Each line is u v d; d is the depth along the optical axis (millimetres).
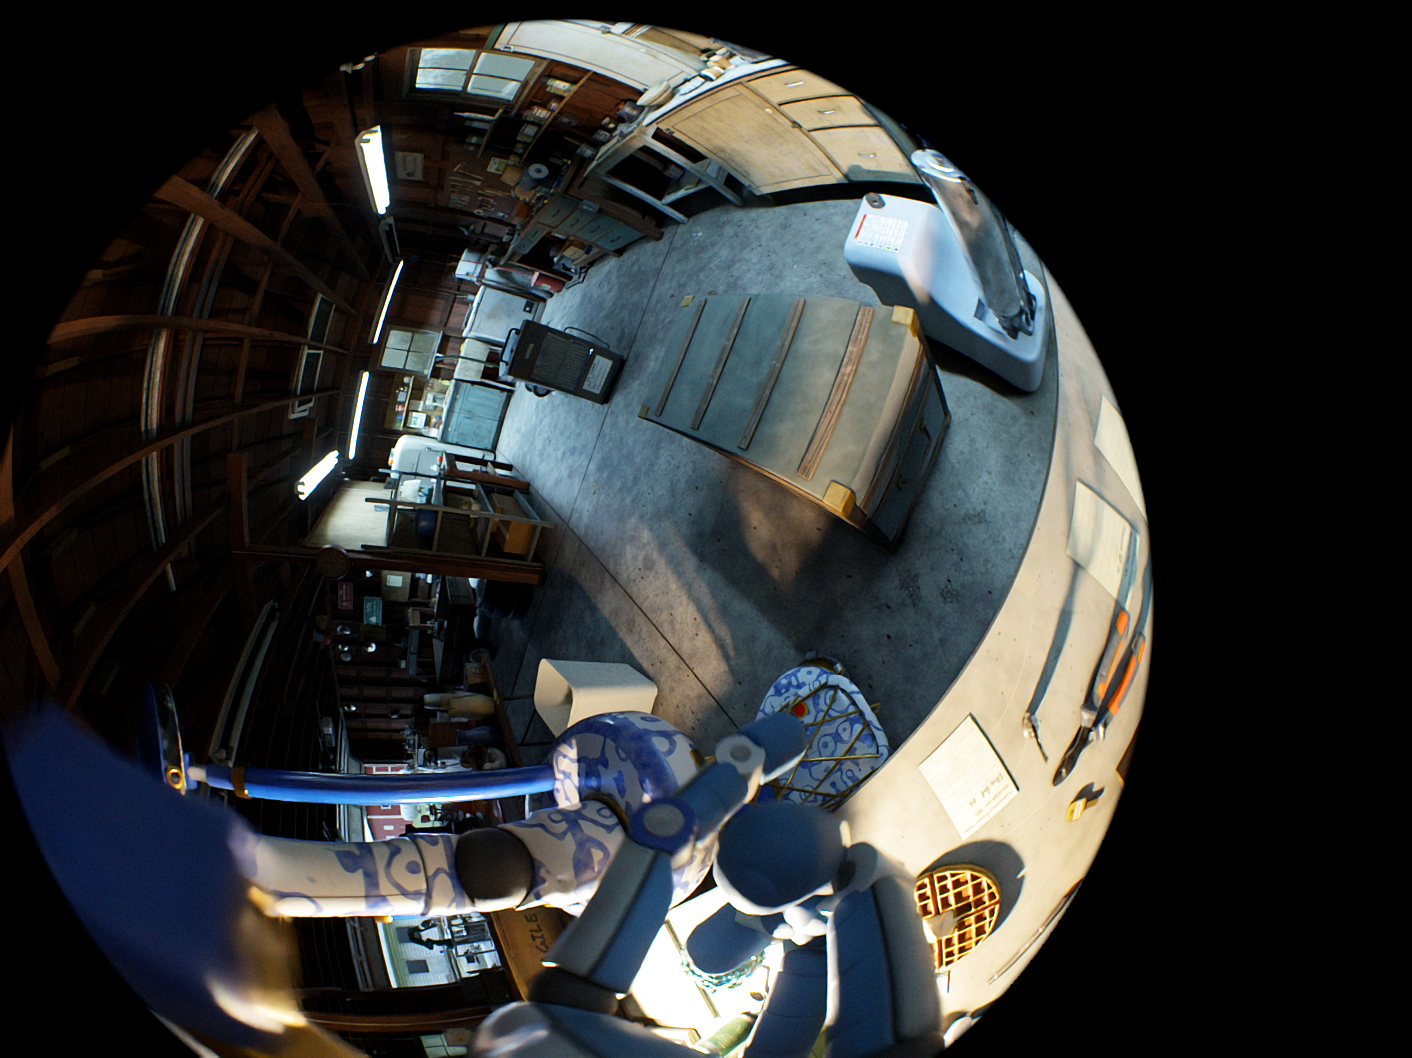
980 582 516
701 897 485
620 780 424
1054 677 100
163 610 1926
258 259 1344
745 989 321
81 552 798
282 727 3378
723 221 1168
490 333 3882
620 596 2075
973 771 176
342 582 5797
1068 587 88
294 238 1552
